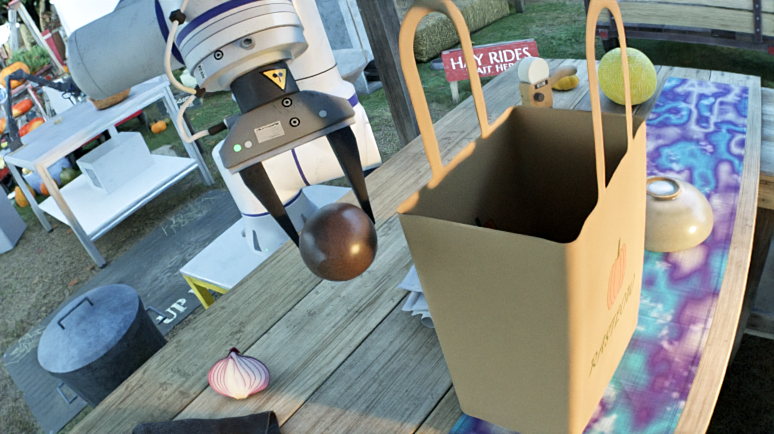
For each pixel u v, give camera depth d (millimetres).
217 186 3067
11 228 3330
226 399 656
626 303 508
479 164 478
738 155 838
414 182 1025
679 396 493
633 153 408
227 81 373
